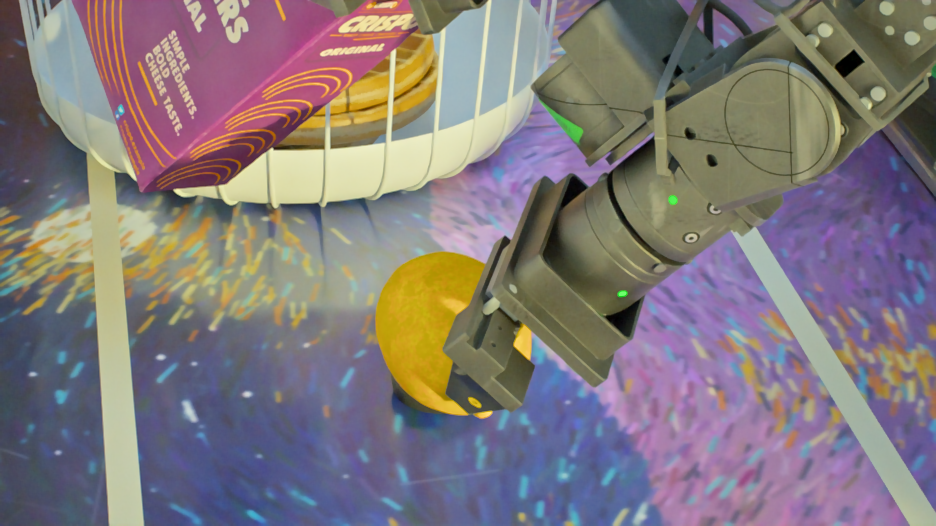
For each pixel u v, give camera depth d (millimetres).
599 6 907
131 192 1336
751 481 1078
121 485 1064
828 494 1070
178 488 1063
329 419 1119
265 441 1101
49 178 1350
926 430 1122
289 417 1120
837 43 842
